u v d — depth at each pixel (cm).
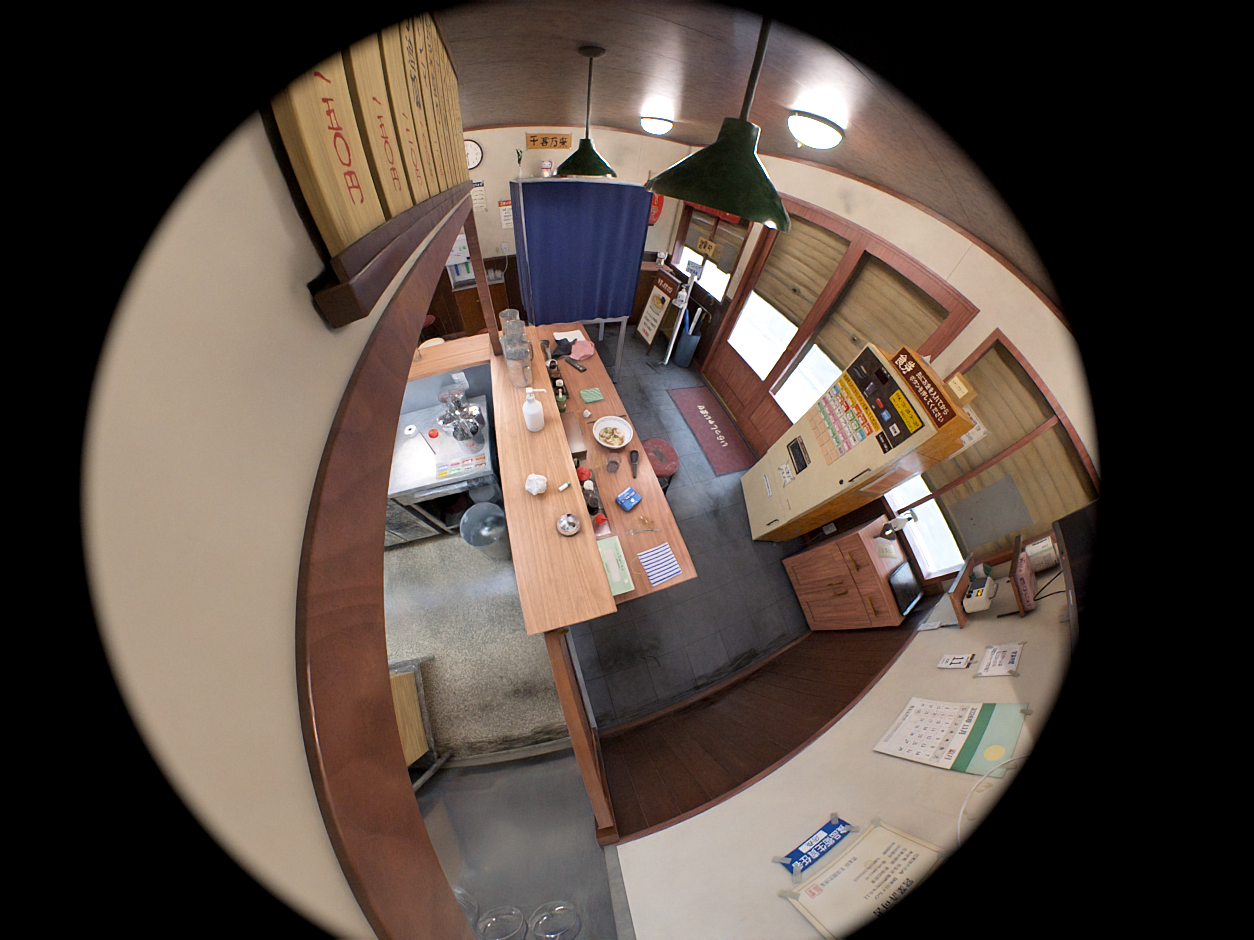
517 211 115.5
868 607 112.2
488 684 142.8
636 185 120.4
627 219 129.7
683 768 77.8
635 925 18.4
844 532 153.1
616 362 249.3
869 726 50.0
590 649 158.1
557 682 73.3
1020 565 33.0
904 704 47.2
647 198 117.9
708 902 20.3
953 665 42.6
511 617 164.2
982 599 47.2
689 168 22.0
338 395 9.7
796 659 131.1
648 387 275.8
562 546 84.5
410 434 128.2
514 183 100.8
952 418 53.9
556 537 85.8
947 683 39.2
